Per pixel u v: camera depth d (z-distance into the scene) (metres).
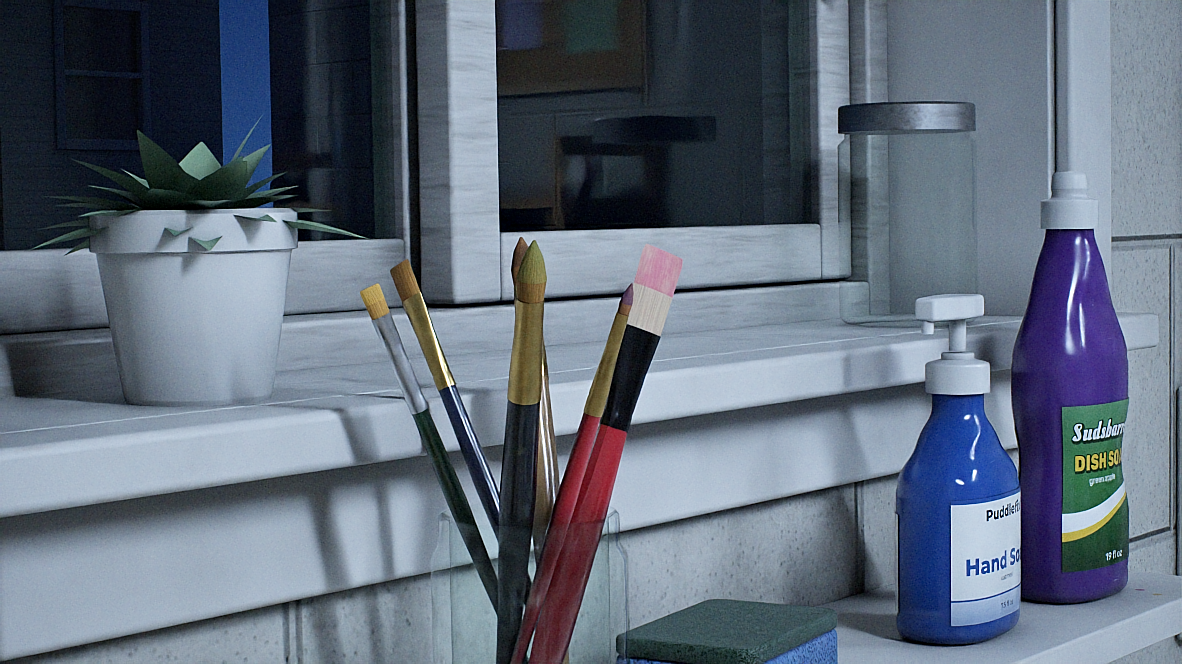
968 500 0.946
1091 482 1.047
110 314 0.767
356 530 0.785
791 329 1.169
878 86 1.310
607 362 0.695
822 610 0.885
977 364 0.965
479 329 1.025
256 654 0.764
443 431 0.777
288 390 0.819
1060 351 1.036
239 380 0.763
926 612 0.952
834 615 0.881
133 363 0.761
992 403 1.173
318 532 0.769
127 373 0.765
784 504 1.034
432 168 1.033
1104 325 1.054
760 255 1.234
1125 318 1.241
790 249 1.258
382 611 0.815
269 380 0.778
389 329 0.708
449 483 0.722
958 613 0.948
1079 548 1.041
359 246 1.022
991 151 1.273
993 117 1.271
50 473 0.639
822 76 1.282
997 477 0.962
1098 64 1.268
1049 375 1.037
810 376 0.972
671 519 0.941
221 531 0.733
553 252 1.085
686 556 0.971
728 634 0.839
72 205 0.799
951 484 0.946
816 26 1.279
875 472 1.076
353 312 1.009
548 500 0.746
